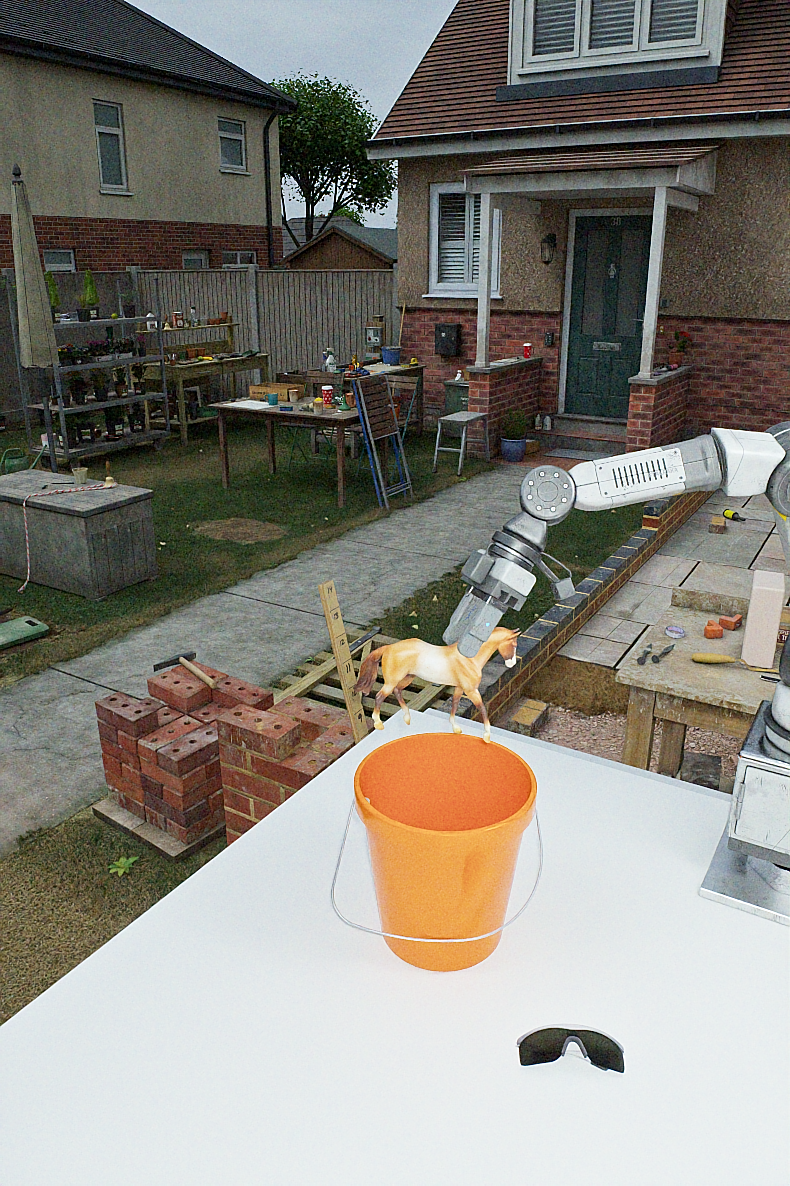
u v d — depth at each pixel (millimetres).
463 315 9447
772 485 1062
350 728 2444
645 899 1376
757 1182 931
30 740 3478
